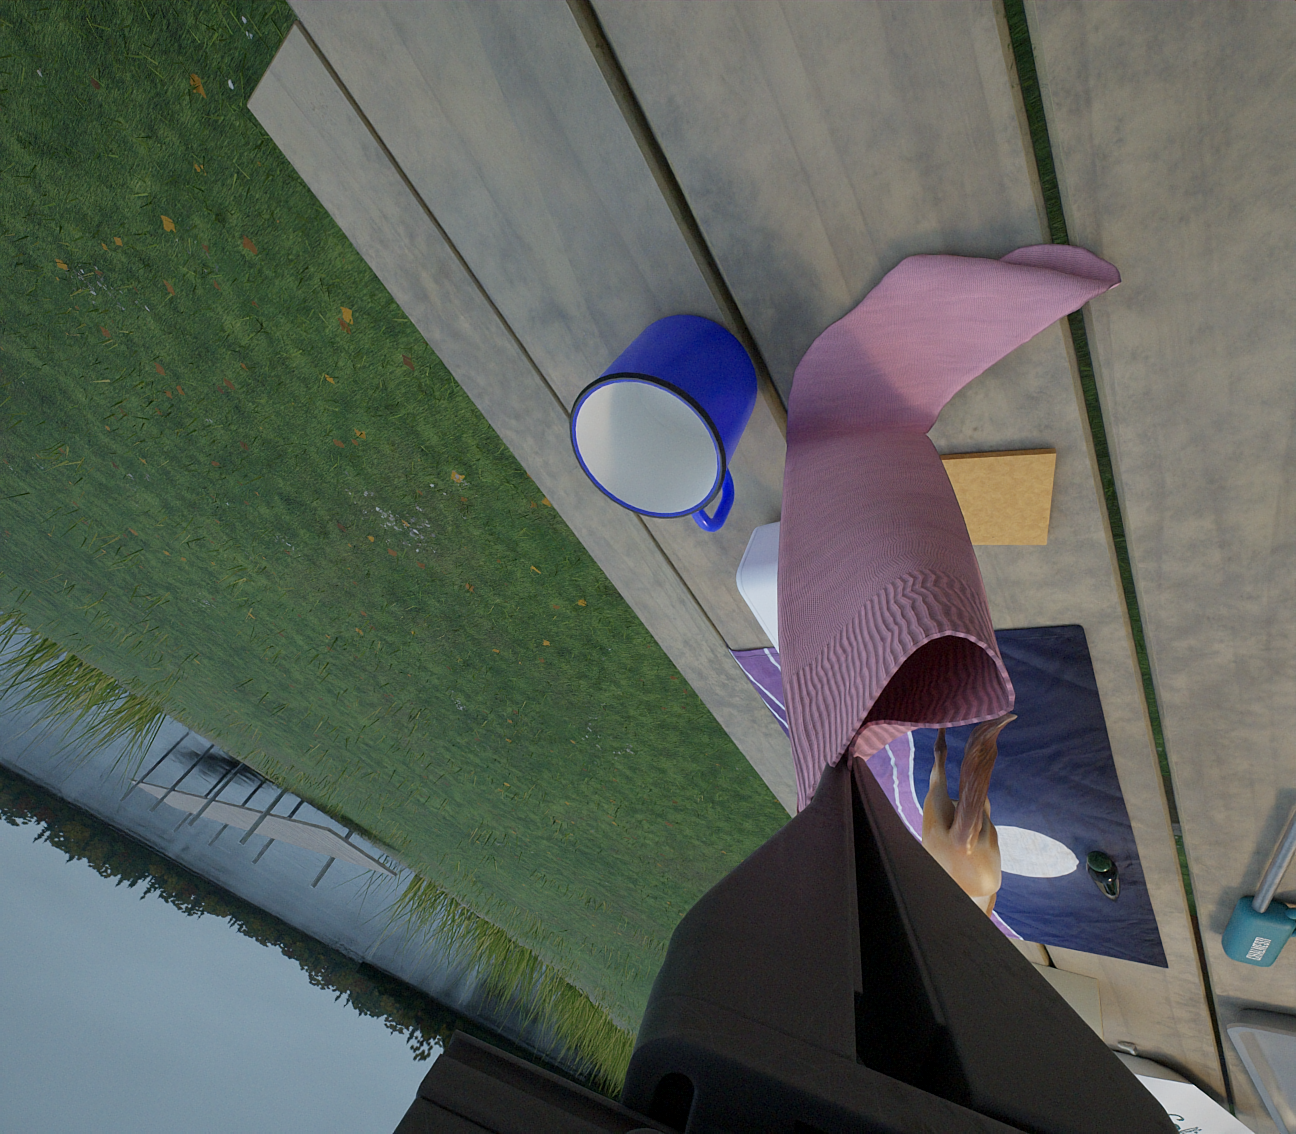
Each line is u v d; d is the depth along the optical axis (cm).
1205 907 54.1
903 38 23.1
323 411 172.6
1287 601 32.5
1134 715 41.9
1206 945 58.4
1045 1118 5.5
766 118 26.5
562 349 38.8
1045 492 32.6
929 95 24.0
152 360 183.8
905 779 57.6
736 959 6.6
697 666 114.3
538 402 84.0
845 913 7.8
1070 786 49.3
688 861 322.2
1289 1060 67.3
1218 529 31.3
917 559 15.4
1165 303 25.7
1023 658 41.9
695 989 6.1
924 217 26.8
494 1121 5.2
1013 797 53.2
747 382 33.2
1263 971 57.7
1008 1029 6.5
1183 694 39.2
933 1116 5.3
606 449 35.4
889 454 25.6
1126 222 24.4
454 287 76.1
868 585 16.0
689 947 6.7
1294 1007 60.0
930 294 27.9
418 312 81.0
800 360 33.2
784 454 38.0
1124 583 118.2
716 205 29.6
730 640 53.3
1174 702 39.9
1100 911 60.8
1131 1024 77.1
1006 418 31.4
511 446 92.0
